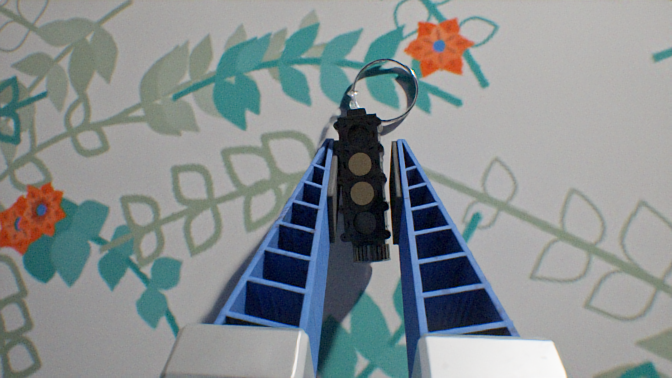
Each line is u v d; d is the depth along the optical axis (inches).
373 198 5.01
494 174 5.88
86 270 6.74
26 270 6.93
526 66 6.02
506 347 2.72
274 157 6.47
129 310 6.51
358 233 4.98
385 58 6.28
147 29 7.23
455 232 3.89
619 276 5.42
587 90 5.83
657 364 5.20
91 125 7.13
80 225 6.88
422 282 3.75
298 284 3.92
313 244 3.80
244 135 6.62
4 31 7.77
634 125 5.66
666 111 5.62
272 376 2.59
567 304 5.47
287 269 3.82
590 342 5.36
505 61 6.09
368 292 5.93
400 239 4.71
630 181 5.56
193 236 6.51
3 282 6.98
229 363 2.67
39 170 7.18
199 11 7.10
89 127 7.14
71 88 7.32
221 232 6.44
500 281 5.66
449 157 6.02
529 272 5.61
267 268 3.90
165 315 6.40
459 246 3.78
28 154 7.27
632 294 5.36
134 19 7.31
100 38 7.37
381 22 6.50
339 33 6.60
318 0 6.75
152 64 7.11
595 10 5.97
